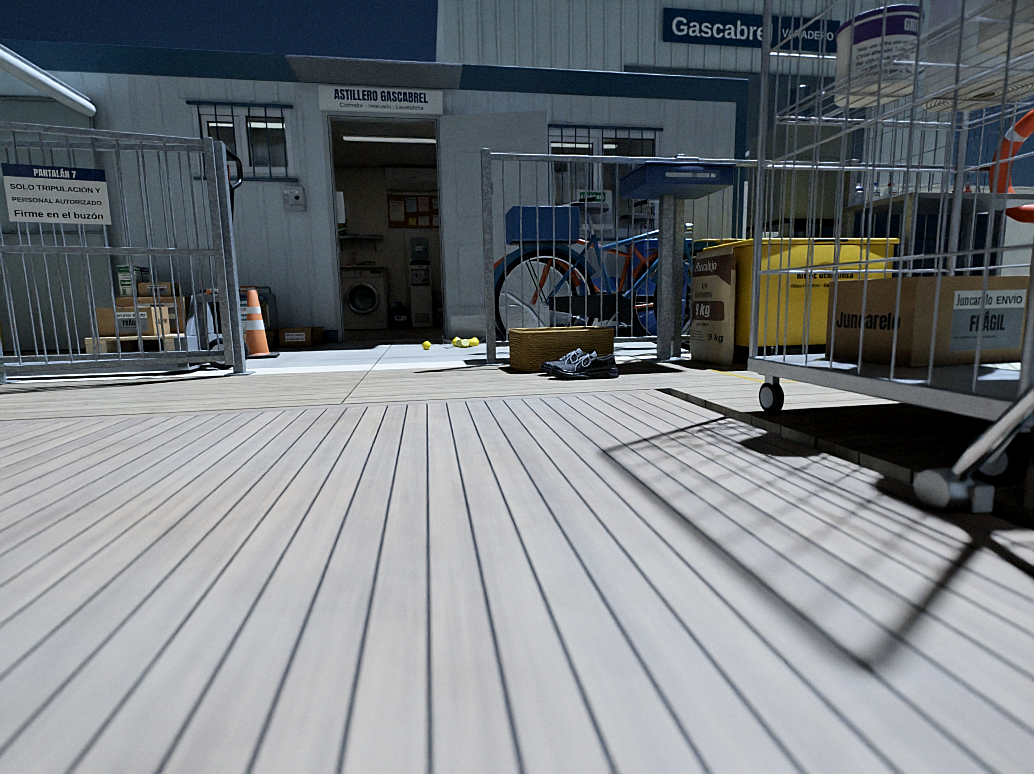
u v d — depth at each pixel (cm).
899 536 78.8
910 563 70.5
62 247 244.1
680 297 319.6
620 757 41.5
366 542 80.0
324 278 509.3
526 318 519.1
